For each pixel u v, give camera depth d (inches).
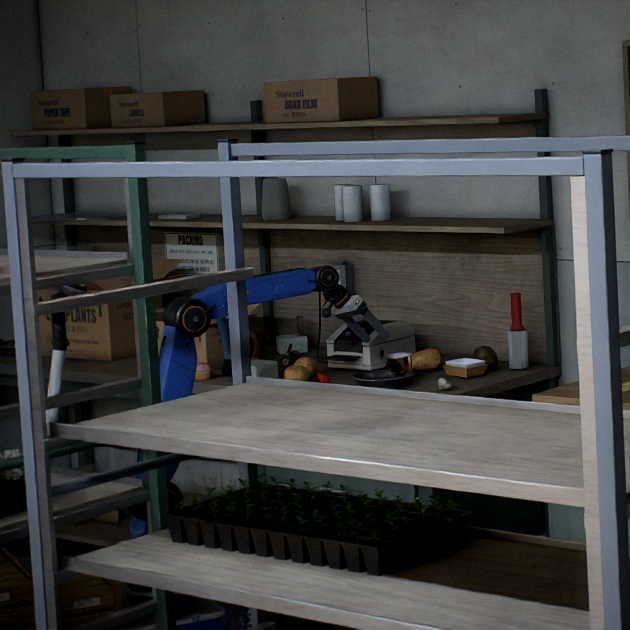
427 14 250.75
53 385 225.04
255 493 141.35
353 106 251.56
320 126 249.83
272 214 262.41
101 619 152.65
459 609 115.54
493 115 238.72
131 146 152.48
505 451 115.74
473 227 235.11
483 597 117.87
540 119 238.49
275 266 273.60
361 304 231.09
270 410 134.18
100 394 151.40
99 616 211.15
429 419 127.58
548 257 240.50
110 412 301.52
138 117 273.99
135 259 153.69
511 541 131.33
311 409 133.72
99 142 295.98
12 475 151.51
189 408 136.72
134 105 274.26
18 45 298.96
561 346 242.63
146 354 154.12
